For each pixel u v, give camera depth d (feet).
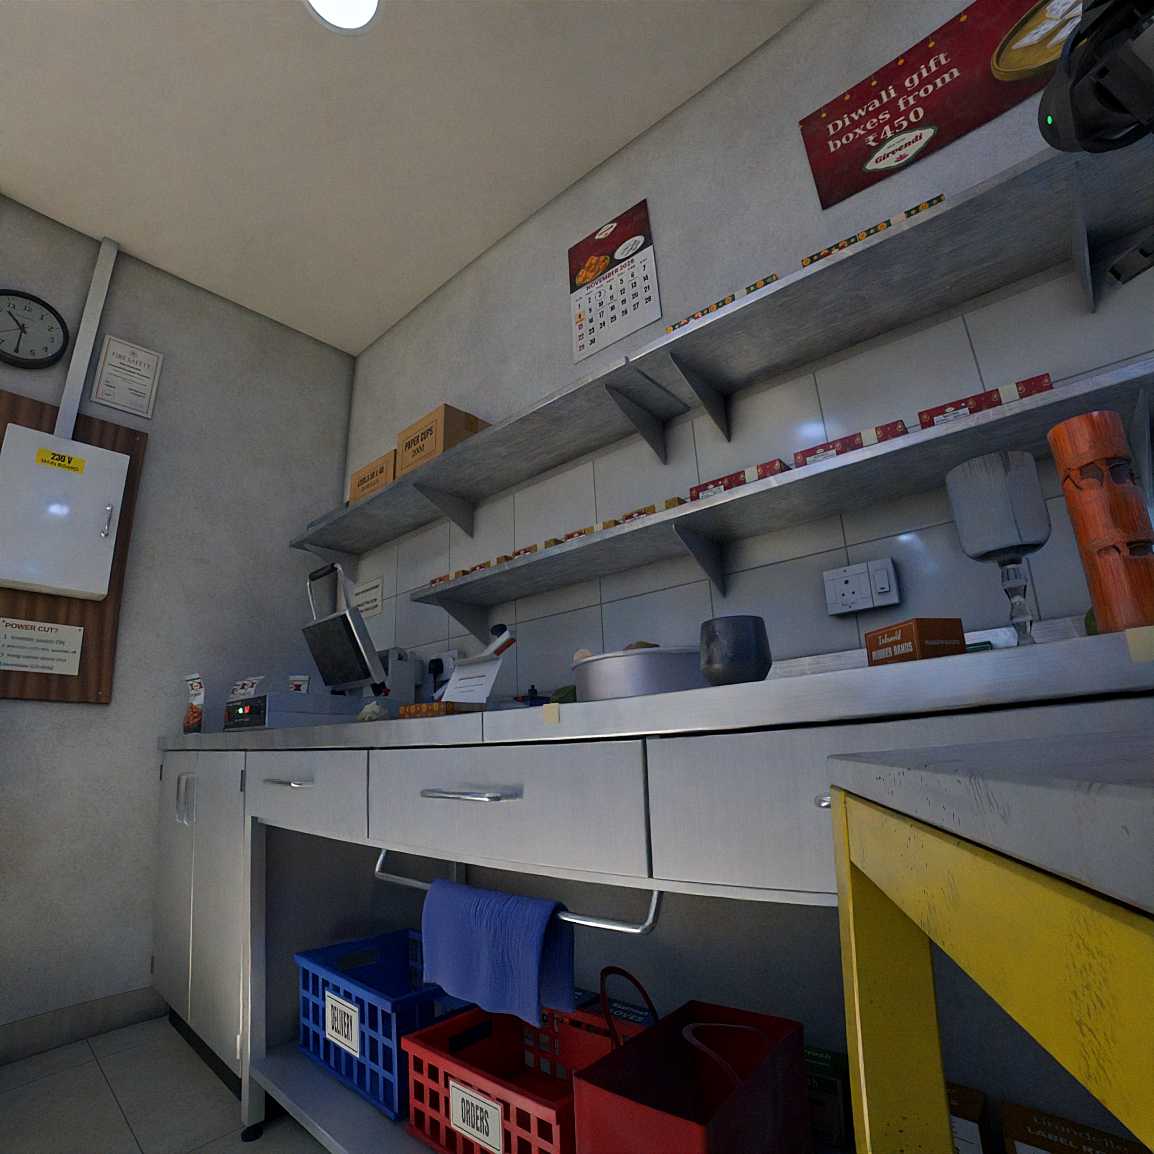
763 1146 2.233
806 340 3.829
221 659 6.743
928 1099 0.793
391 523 6.778
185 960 4.795
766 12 4.508
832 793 1.007
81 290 6.138
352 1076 3.592
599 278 5.617
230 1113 3.968
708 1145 1.933
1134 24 1.029
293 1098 3.368
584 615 5.083
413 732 2.856
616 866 2.070
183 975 4.791
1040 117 1.221
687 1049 2.966
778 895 1.744
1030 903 0.323
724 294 4.643
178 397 6.830
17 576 5.019
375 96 5.084
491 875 5.352
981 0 3.565
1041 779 0.303
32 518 5.180
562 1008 2.239
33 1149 3.637
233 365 7.435
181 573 6.562
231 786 4.484
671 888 1.986
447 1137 2.971
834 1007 3.294
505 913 2.333
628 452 5.039
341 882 4.725
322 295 7.617
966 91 3.542
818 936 3.441
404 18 4.474
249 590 7.152
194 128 5.217
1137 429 2.564
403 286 7.587
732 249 4.651
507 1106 3.266
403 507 6.356
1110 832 0.239
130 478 6.231
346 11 4.391
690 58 4.862
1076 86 1.072
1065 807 0.273
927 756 0.666
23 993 4.772
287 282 7.322
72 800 5.338
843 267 3.174
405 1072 3.279
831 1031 3.276
